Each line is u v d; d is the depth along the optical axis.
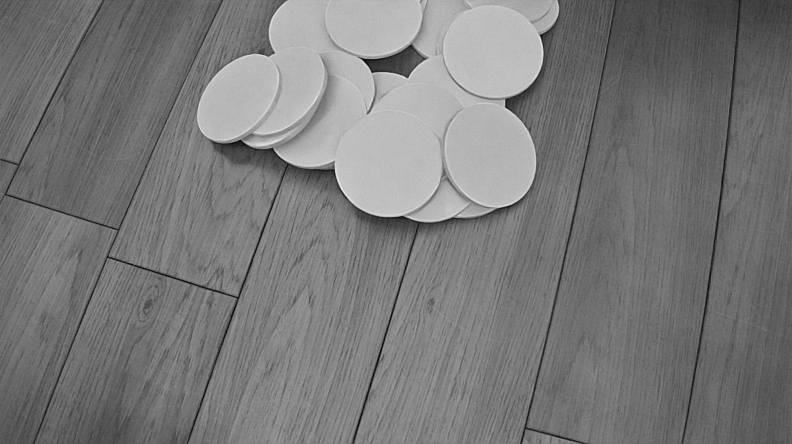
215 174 0.742
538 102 0.762
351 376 0.665
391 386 0.661
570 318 0.679
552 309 0.684
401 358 0.670
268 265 0.705
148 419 0.654
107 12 0.823
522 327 0.677
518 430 0.643
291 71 0.731
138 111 0.773
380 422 0.649
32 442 0.647
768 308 0.675
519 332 0.676
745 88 0.764
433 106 0.717
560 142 0.745
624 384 0.655
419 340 0.676
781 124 0.747
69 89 0.786
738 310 0.675
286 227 0.719
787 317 0.671
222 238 0.717
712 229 0.706
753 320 0.671
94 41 0.809
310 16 0.800
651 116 0.754
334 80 0.740
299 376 0.666
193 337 0.681
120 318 0.689
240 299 0.694
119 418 0.654
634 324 0.675
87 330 0.686
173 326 0.685
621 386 0.654
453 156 0.687
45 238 0.721
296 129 0.703
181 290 0.698
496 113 0.715
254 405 0.657
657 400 0.648
